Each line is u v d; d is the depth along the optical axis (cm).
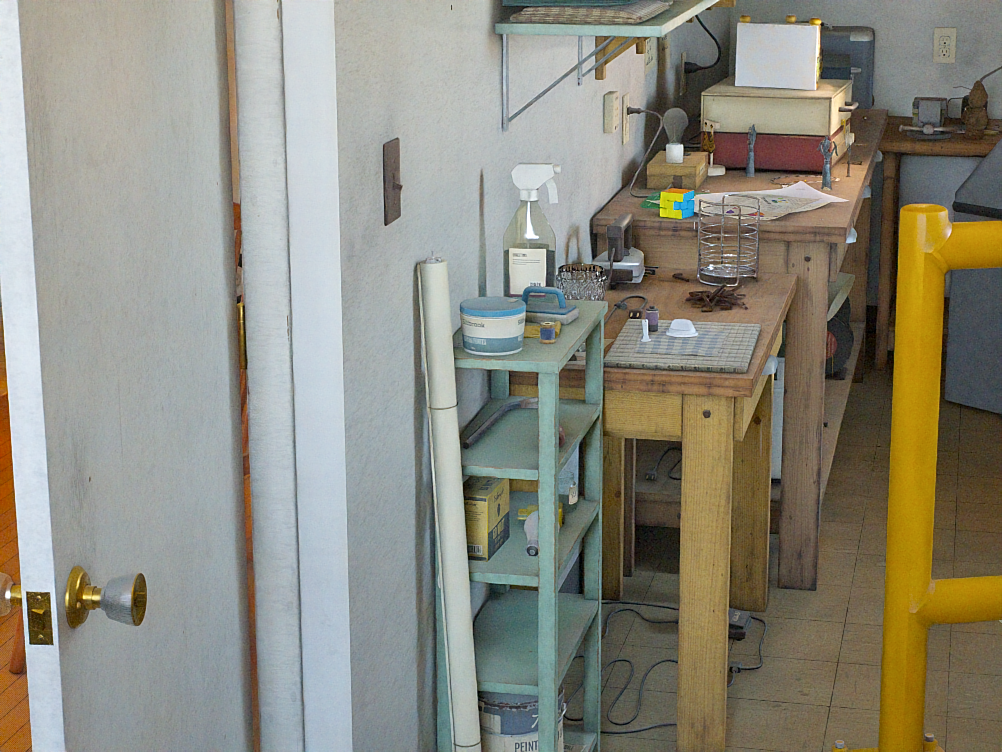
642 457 503.7
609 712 404.3
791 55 516.8
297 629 288.6
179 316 248.9
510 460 329.6
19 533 202.3
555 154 414.4
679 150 491.3
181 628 253.1
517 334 323.8
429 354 316.0
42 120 196.6
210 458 266.0
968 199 603.4
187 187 251.4
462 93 336.2
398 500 310.5
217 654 272.2
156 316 238.6
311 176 273.0
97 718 218.8
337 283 276.0
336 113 270.1
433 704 338.8
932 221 340.4
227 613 277.4
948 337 618.2
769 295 423.8
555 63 409.6
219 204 267.8
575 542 345.6
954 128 626.4
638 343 378.9
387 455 303.2
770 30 518.1
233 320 277.1
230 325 275.5
